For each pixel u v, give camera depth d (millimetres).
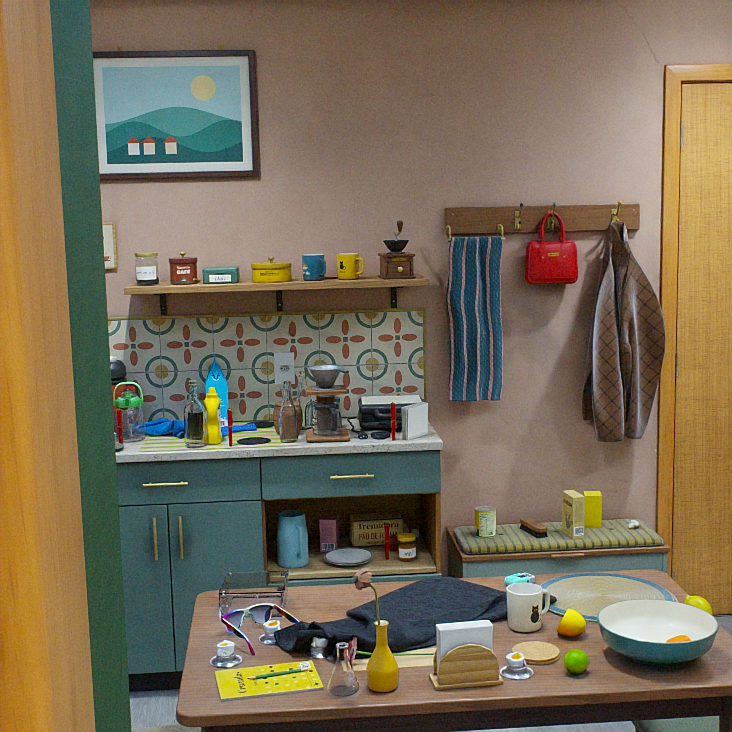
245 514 3909
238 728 2263
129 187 4162
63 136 379
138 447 3921
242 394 4303
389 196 4245
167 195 4177
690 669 2346
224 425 4213
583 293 4362
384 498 4399
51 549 261
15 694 252
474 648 2275
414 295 4309
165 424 4100
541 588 2573
